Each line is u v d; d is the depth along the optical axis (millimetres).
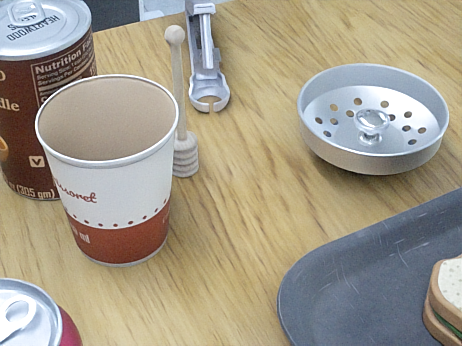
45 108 473
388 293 479
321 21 712
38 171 529
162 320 471
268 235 521
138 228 480
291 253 509
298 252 510
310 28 703
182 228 527
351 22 710
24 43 485
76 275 497
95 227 476
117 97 499
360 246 487
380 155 511
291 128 601
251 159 576
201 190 553
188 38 676
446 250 504
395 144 563
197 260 506
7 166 538
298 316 449
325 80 582
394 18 716
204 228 526
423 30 701
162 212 490
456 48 680
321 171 566
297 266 472
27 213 538
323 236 520
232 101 626
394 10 726
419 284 484
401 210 536
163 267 502
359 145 563
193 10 598
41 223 531
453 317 429
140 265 503
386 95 591
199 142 590
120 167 440
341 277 485
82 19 503
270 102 624
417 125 571
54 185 538
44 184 536
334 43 685
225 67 660
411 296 477
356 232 491
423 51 676
